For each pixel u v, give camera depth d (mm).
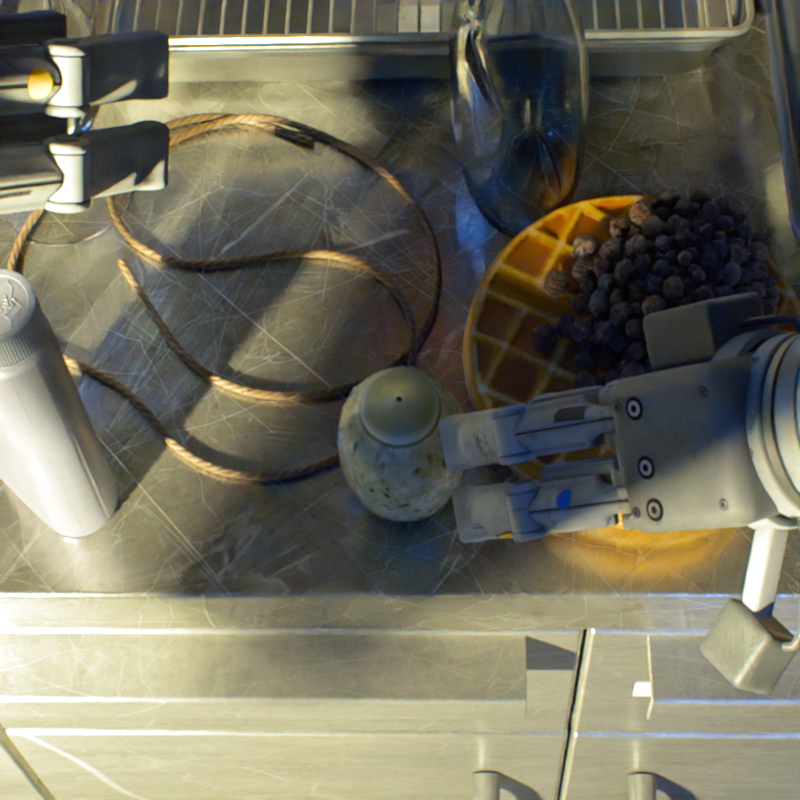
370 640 769
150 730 906
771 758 919
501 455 612
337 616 752
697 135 861
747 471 527
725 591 725
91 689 762
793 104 864
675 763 930
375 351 799
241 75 877
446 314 809
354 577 736
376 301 814
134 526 755
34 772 992
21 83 473
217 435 778
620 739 896
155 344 807
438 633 768
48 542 753
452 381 788
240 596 735
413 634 769
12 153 484
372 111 879
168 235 842
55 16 554
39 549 751
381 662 763
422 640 767
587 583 730
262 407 785
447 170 856
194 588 737
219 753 932
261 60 863
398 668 761
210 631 773
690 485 540
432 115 876
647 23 902
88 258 836
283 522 752
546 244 783
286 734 902
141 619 760
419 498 705
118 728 897
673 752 913
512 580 732
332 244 834
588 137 863
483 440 623
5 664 771
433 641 767
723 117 866
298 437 776
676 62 860
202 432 779
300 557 743
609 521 591
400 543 744
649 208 770
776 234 825
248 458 771
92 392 794
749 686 551
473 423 633
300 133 868
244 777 971
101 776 975
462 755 926
